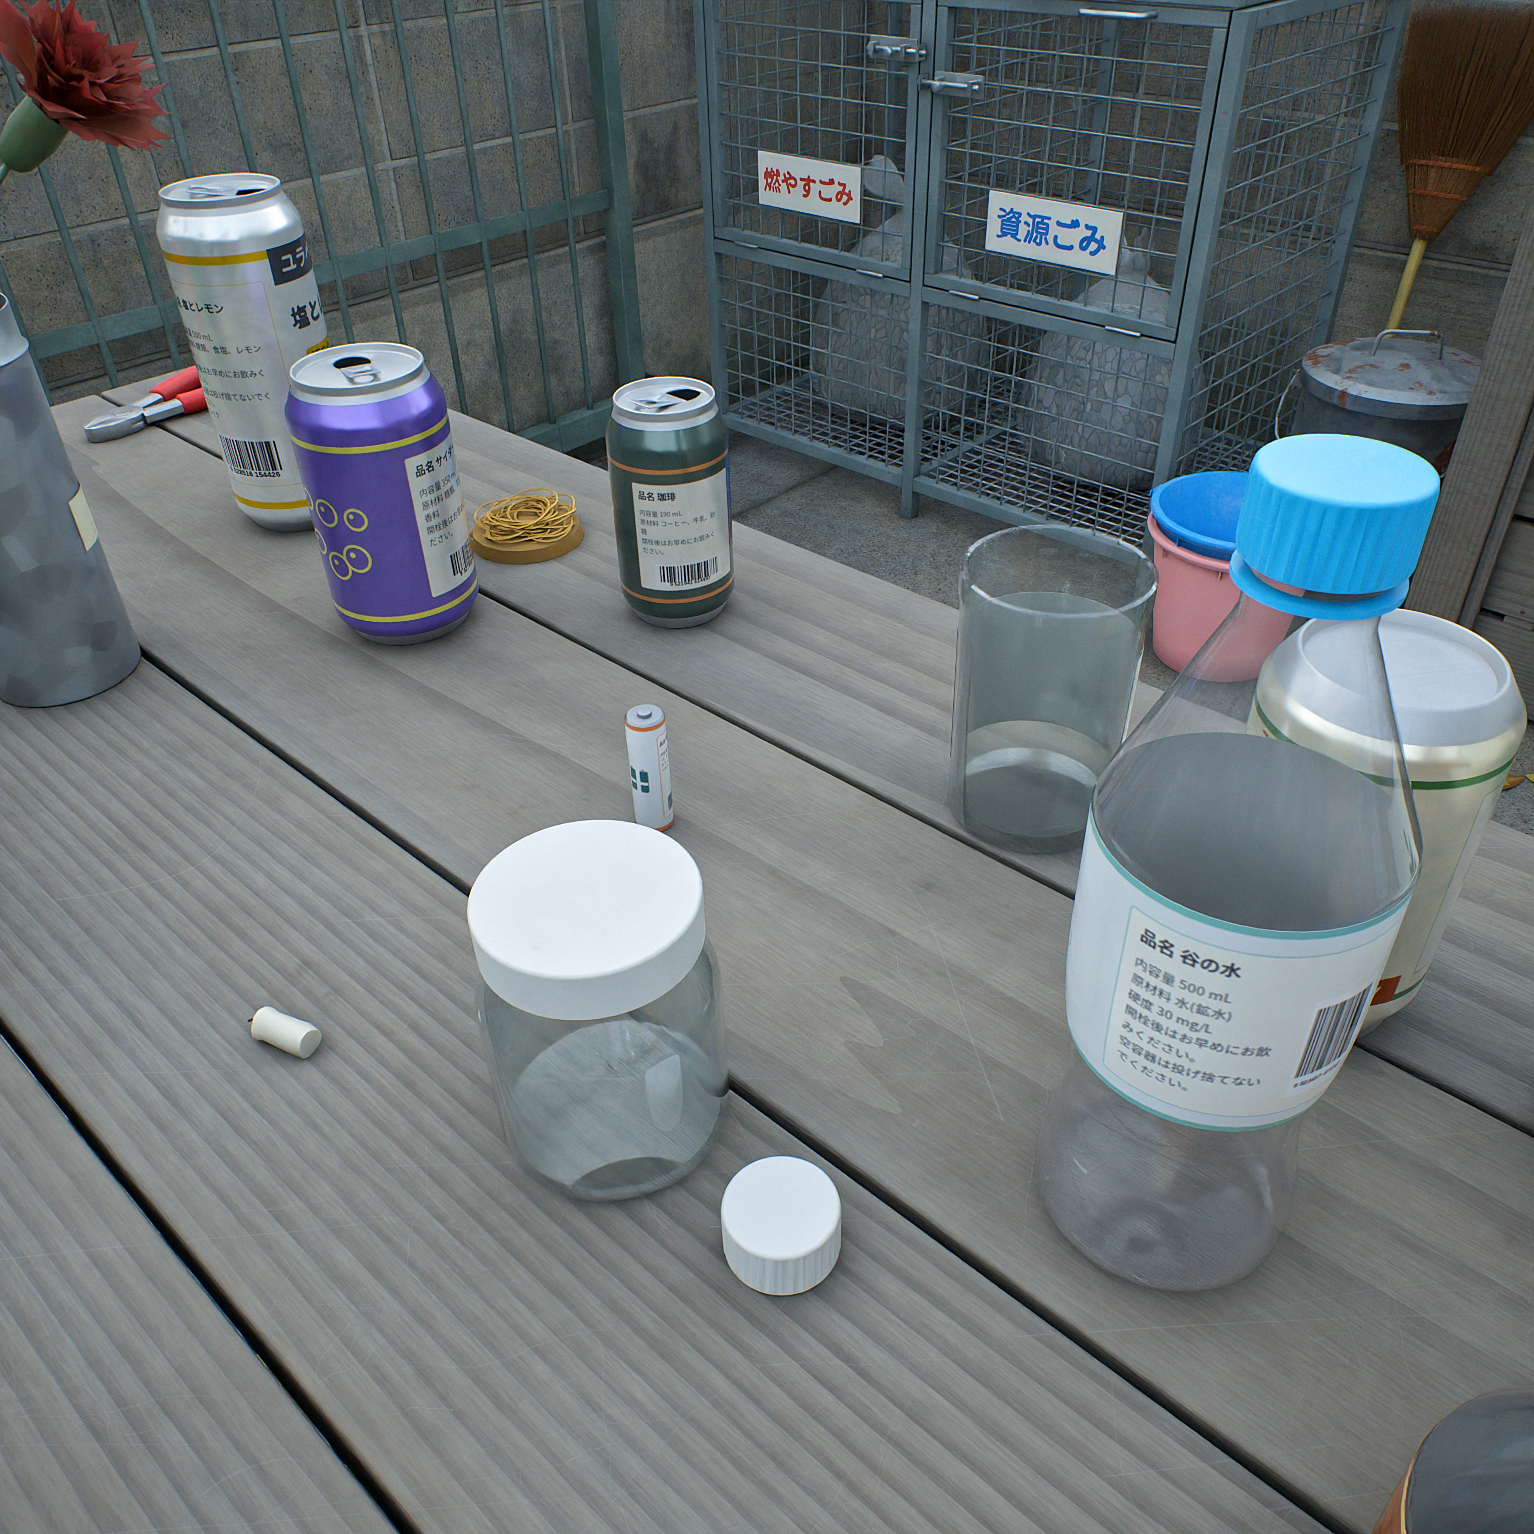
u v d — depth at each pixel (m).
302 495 0.667
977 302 2.152
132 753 0.525
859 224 3.108
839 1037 0.395
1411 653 0.343
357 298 2.237
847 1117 0.371
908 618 0.598
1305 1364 0.309
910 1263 0.333
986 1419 0.301
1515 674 1.862
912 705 0.540
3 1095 0.384
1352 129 2.157
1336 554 0.217
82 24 0.419
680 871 0.328
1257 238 2.344
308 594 0.630
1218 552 1.849
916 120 2.074
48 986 0.420
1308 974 0.252
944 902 0.443
